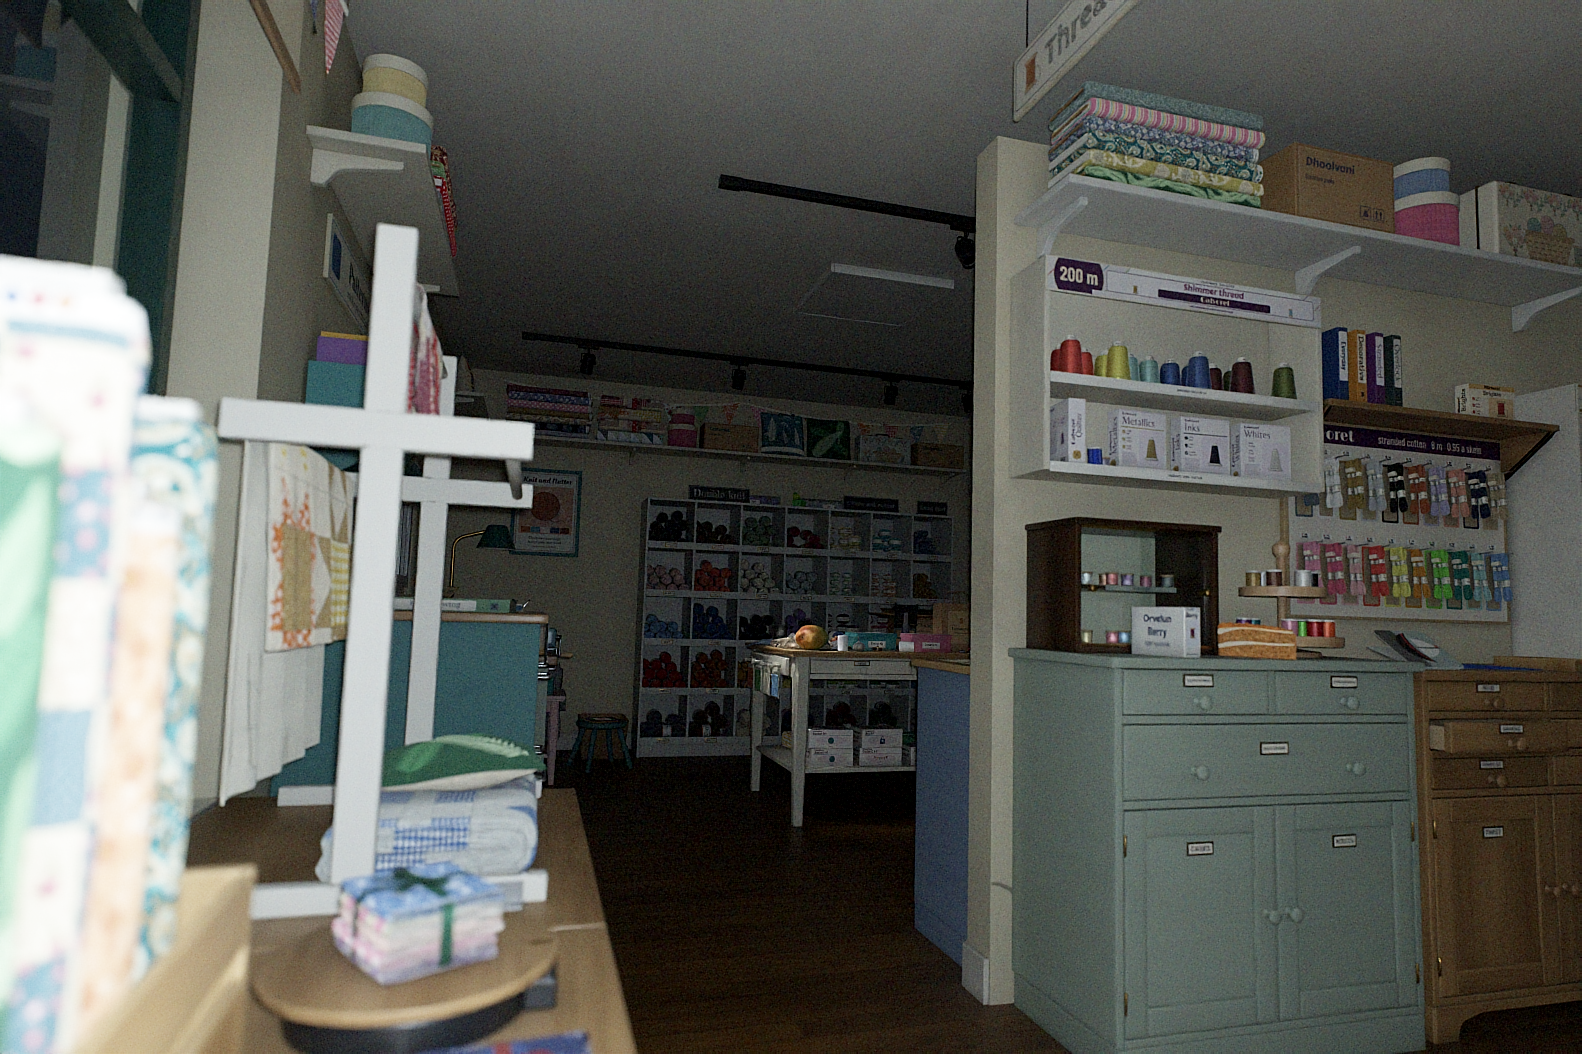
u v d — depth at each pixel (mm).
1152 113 2253
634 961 2417
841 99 2696
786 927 2710
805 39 2419
